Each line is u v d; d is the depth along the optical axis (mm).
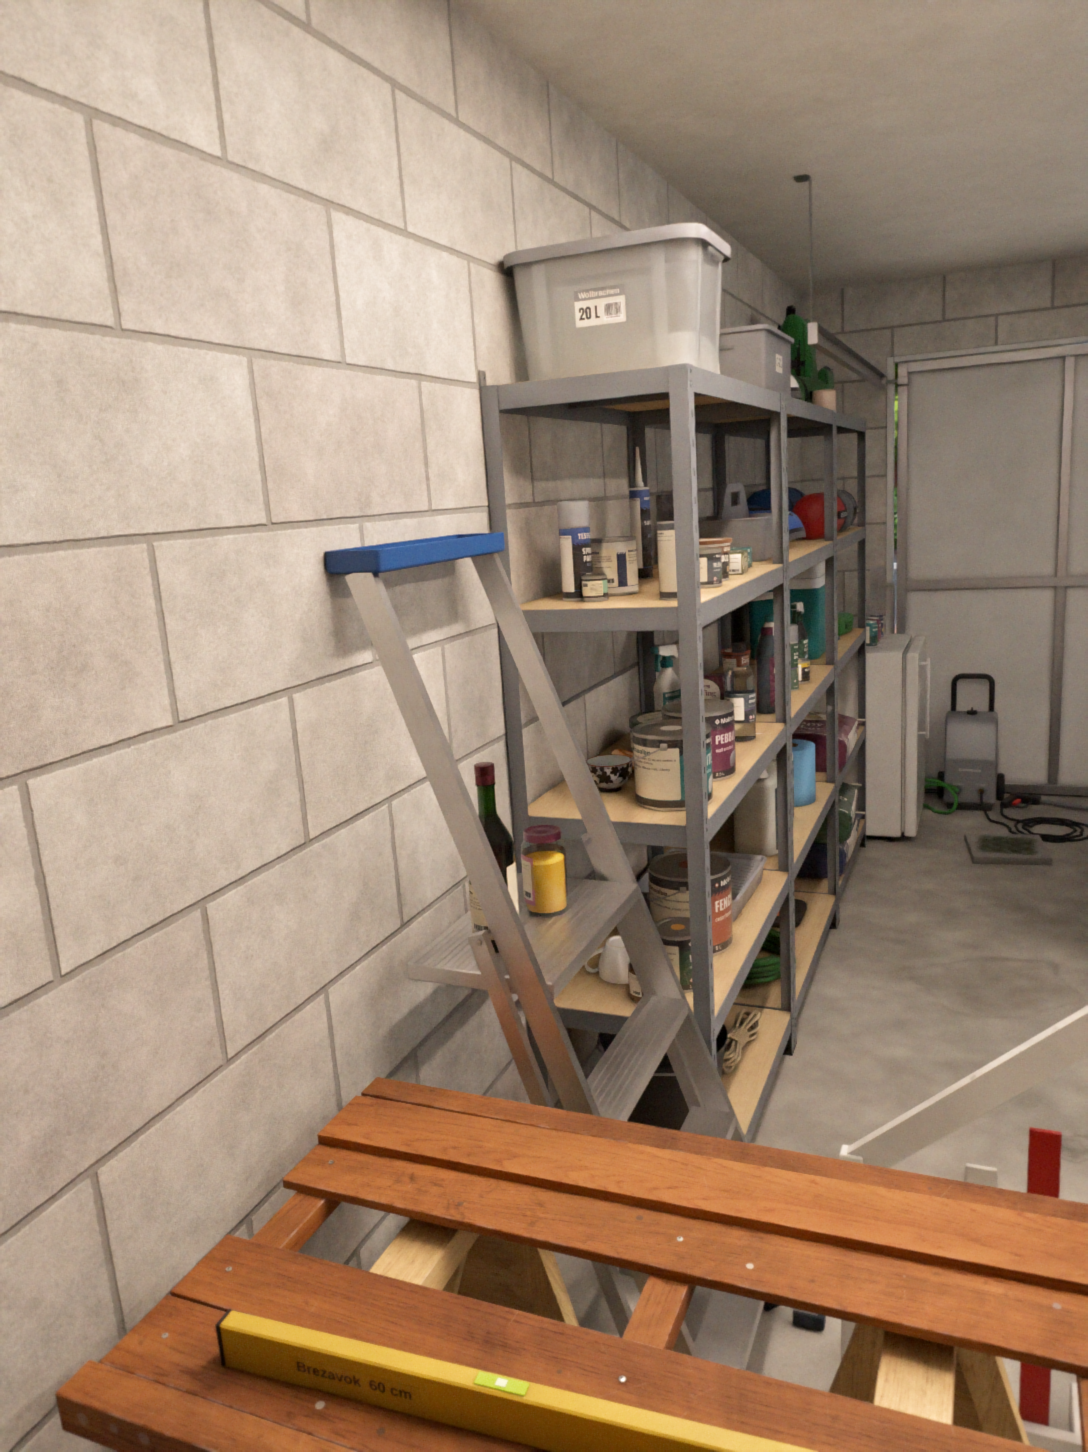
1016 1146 2522
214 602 1324
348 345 1581
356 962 1643
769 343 2742
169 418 1245
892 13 2022
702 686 1965
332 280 1540
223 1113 1364
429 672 1832
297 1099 1510
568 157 2354
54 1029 1113
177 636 1266
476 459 1977
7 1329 1068
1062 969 3382
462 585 1938
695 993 2088
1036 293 4672
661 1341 1070
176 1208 1288
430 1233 1294
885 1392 1027
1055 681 5006
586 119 2449
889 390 4990
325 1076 1573
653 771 2104
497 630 2078
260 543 1404
